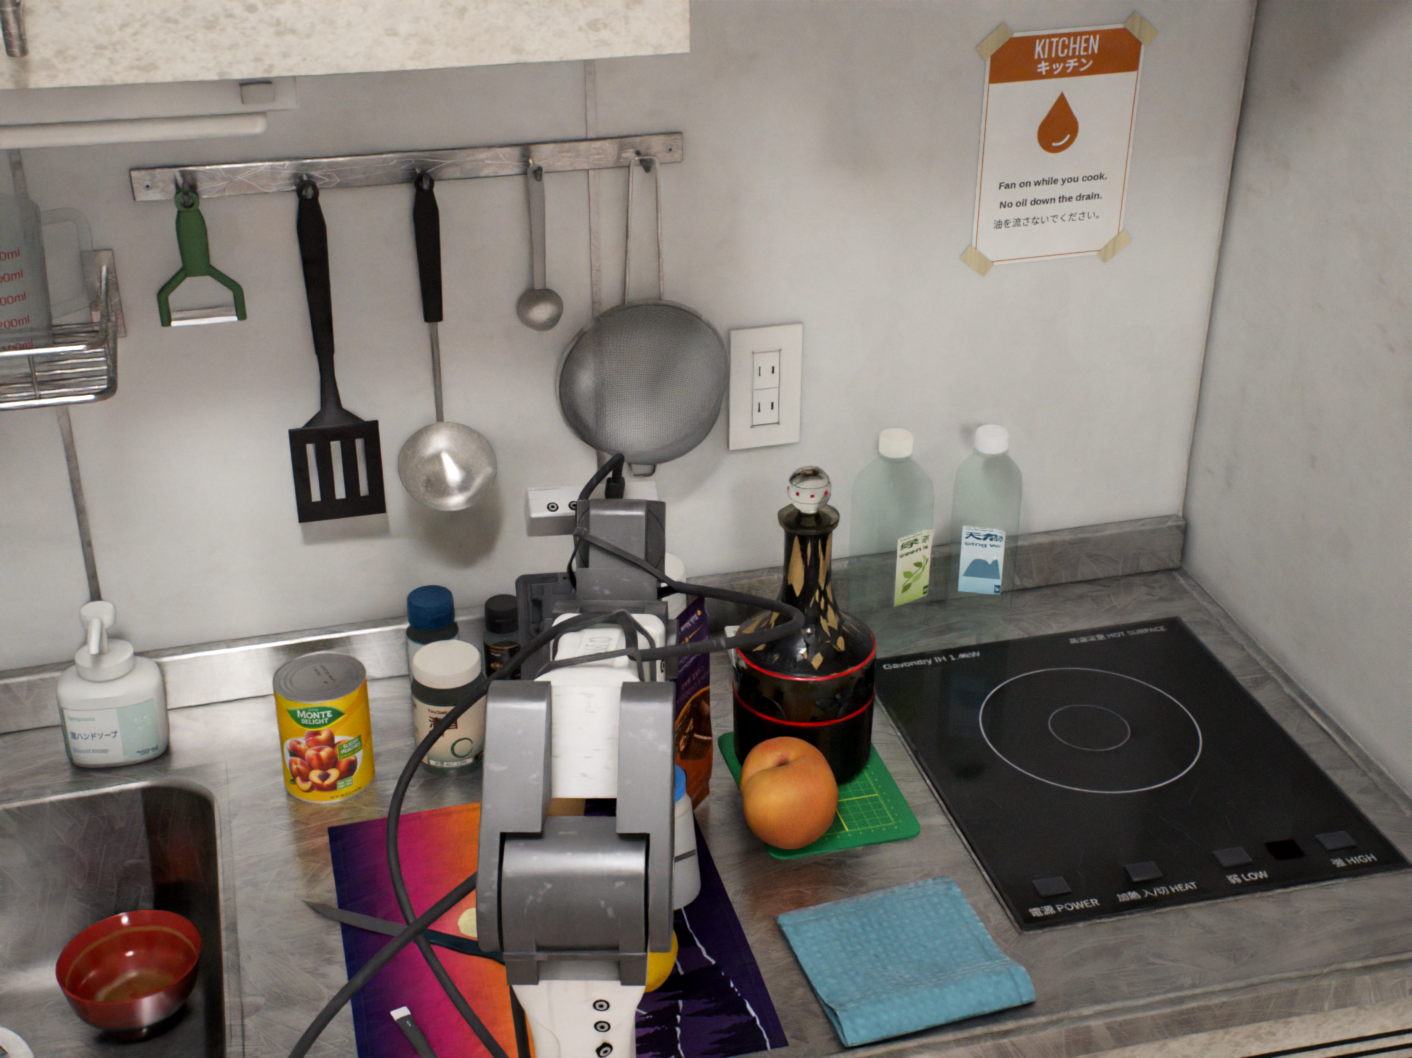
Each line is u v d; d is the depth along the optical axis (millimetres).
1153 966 1449
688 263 1690
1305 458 1728
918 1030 1381
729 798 1626
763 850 1565
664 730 908
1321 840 1574
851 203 1704
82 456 1630
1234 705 1747
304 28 1178
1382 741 1668
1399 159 1547
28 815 1635
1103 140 1740
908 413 1820
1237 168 1784
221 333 1611
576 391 1719
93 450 1630
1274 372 1761
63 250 1548
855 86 1655
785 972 1439
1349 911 1507
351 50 1191
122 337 1588
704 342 1730
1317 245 1671
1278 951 1466
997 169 1726
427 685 1609
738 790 1636
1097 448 1895
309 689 1590
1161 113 1744
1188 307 1847
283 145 1553
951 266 1760
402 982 1429
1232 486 1859
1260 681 1789
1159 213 1791
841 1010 1382
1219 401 1864
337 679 1603
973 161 1717
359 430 1638
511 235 1636
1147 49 1711
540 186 1589
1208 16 1712
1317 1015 1467
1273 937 1479
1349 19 1593
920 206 1723
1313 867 1547
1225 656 1826
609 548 1180
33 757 1683
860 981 1417
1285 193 1710
